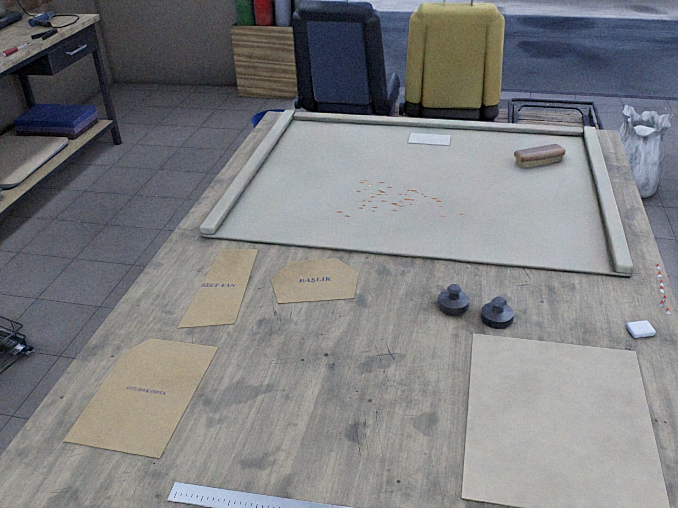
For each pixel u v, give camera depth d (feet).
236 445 3.874
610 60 17.948
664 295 4.901
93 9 16.547
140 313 4.945
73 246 10.939
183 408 4.123
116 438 3.936
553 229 5.661
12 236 11.279
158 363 4.474
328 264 5.386
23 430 4.015
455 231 5.688
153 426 4.007
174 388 4.271
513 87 16.404
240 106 15.951
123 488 3.643
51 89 15.228
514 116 11.723
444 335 4.622
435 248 5.480
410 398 4.138
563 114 12.428
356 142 7.284
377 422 3.985
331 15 10.288
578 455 3.710
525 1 23.722
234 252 5.582
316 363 4.433
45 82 14.986
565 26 20.859
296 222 5.905
